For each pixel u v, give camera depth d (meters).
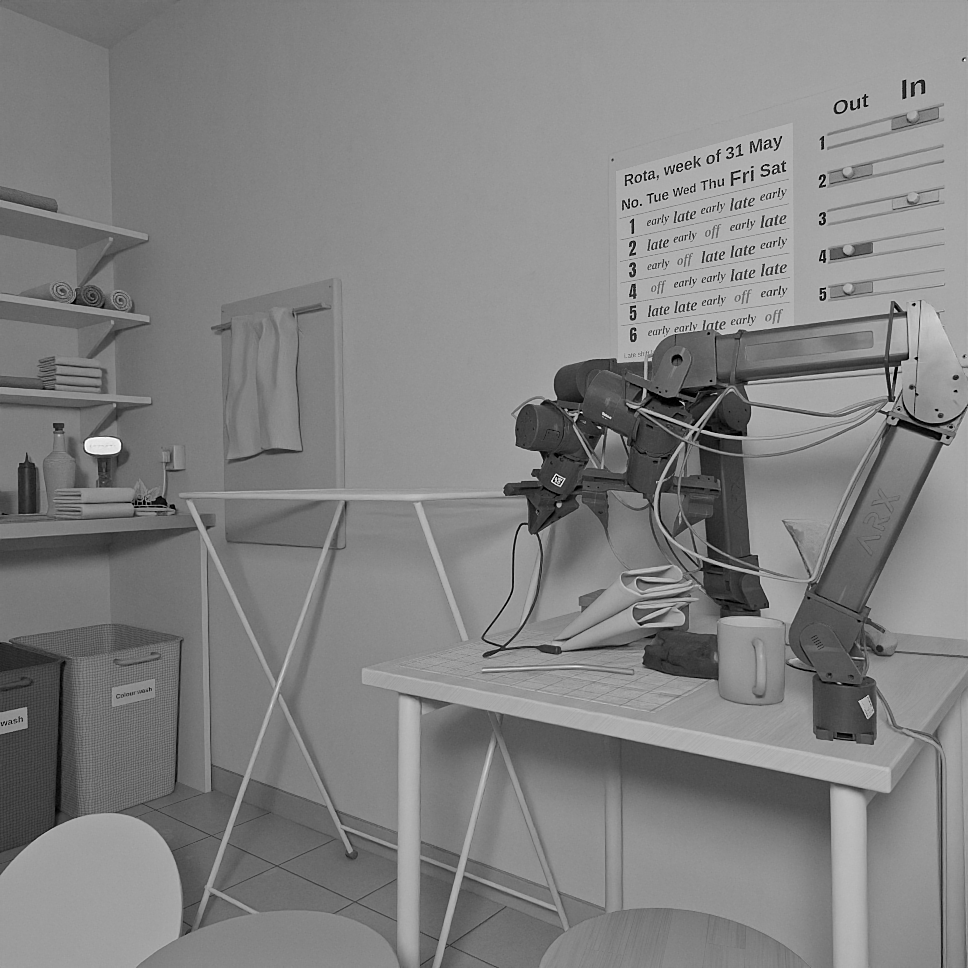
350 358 2.245
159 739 2.618
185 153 2.726
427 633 2.088
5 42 2.754
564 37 1.793
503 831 1.949
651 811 1.703
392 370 2.146
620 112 1.712
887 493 0.810
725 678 0.987
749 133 1.525
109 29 2.894
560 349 1.818
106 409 2.821
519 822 1.918
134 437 2.973
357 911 1.926
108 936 1.485
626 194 1.687
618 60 1.712
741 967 0.940
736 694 0.974
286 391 2.280
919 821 1.388
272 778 2.506
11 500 2.753
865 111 1.399
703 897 1.635
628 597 1.107
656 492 0.935
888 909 1.421
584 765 1.803
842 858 0.817
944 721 1.295
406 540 2.128
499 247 1.918
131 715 2.541
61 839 1.600
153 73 2.839
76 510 2.365
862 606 0.825
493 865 1.970
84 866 1.567
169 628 2.779
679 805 1.663
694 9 1.606
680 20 1.624
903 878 1.405
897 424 0.827
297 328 2.325
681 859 1.663
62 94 2.899
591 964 0.949
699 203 1.589
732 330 1.553
